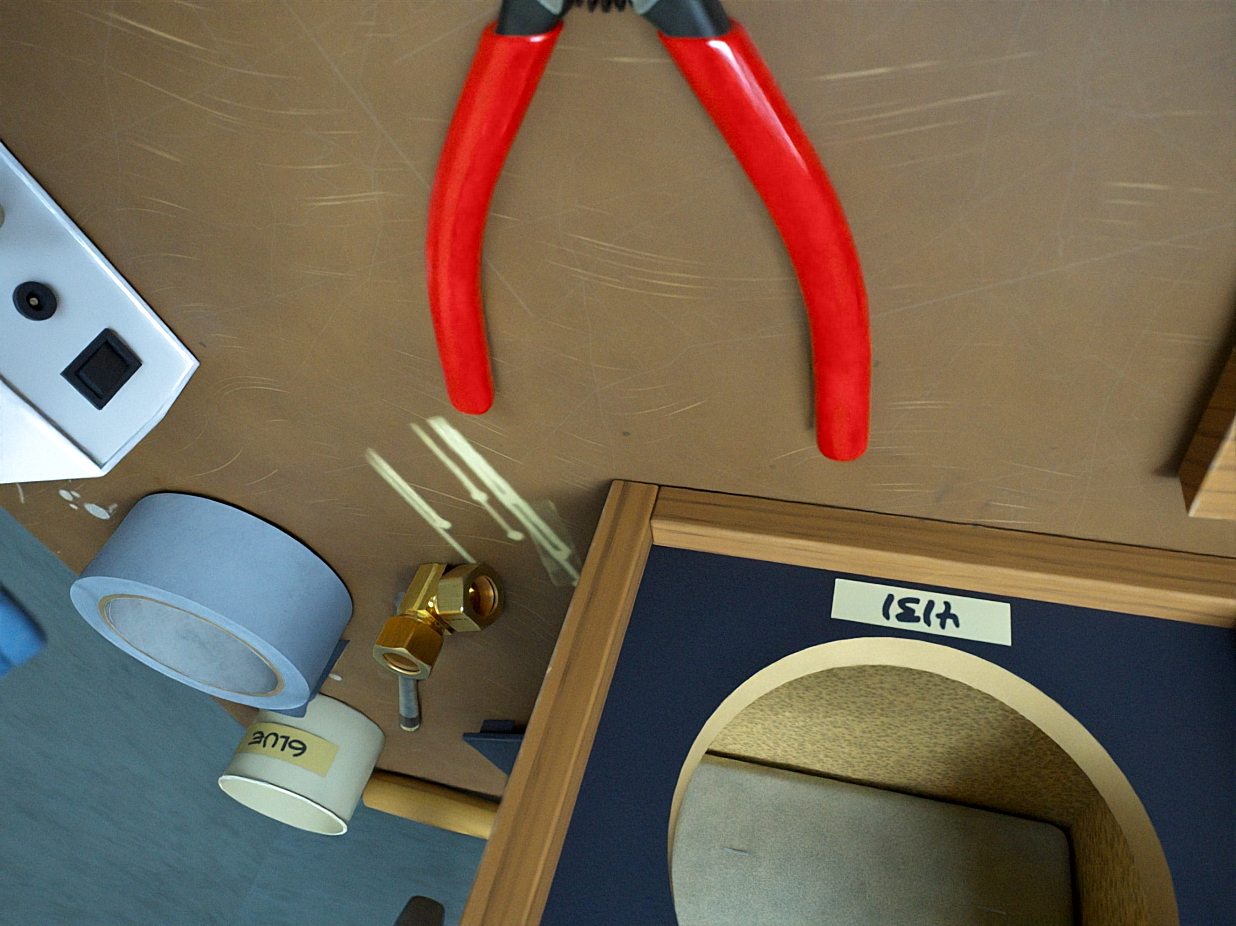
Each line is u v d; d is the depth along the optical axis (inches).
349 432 11.84
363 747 20.38
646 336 9.10
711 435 10.00
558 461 11.12
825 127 6.88
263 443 12.63
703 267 8.23
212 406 12.23
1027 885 13.05
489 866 8.02
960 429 8.94
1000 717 11.86
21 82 8.65
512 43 6.45
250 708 22.68
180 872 23.96
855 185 7.19
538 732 8.86
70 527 16.77
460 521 12.85
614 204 7.95
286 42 7.54
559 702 9.06
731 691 9.43
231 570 13.64
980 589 9.87
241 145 8.54
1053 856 13.28
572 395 10.10
